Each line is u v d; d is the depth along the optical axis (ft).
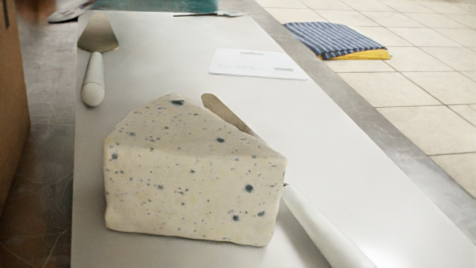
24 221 0.969
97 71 1.486
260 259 0.940
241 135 0.924
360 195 1.170
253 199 0.902
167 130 0.908
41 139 1.242
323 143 1.377
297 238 1.006
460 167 2.893
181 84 1.626
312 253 0.971
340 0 6.511
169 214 0.917
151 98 1.507
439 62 4.629
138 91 1.540
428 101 3.742
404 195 1.191
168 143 0.866
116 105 1.439
